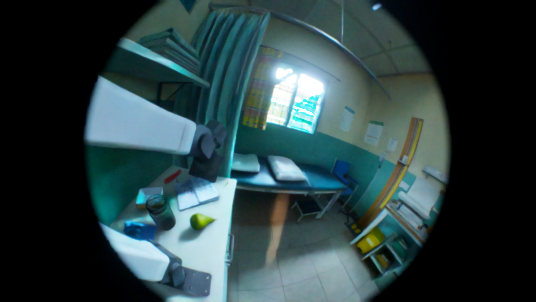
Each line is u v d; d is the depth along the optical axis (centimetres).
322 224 121.3
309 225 118.8
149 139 6.9
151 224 16.9
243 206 131.9
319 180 114.6
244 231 95.7
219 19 27.6
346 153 171.6
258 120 122.2
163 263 5.4
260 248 79.7
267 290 38.3
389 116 97.7
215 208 36.6
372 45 57.5
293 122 148.0
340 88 126.0
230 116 48.9
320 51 102.4
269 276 51.7
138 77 14.8
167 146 9.7
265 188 88.5
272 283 45.1
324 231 108.8
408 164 62.8
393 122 91.1
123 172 15.8
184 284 7.2
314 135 150.3
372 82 122.4
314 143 152.9
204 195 39.3
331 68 113.4
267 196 164.4
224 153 56.7
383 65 75.1
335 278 43.4
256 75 100.5
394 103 85.5
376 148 122.1
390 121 96.5
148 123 6.4
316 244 89.2
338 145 161.6
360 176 145.4
